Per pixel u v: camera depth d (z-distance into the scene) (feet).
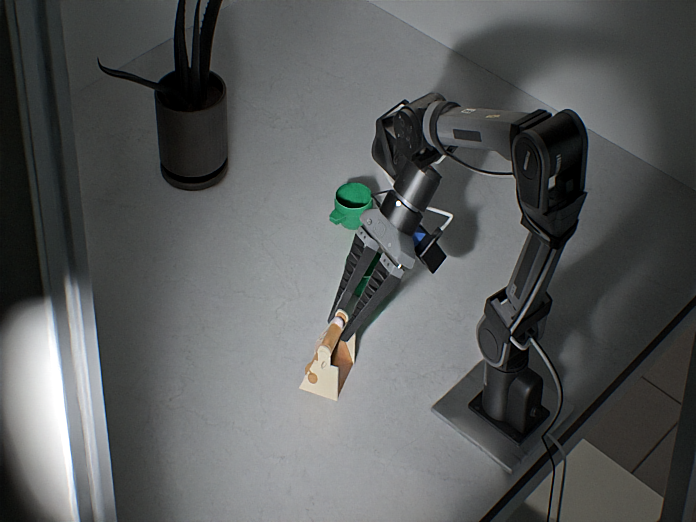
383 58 8.723
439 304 7.029
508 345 6.066
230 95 8.388
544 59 8.246
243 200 7.632
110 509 3.912
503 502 6.137
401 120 6.255
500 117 5.777
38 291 3.400
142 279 7.132
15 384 3.747
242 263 7.239
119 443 6.298
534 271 5.808
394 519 6.001
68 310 3.515
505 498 6.138
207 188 7.706
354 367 6.685
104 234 7.395
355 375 6.645
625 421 10.451
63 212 3.361
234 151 7.967
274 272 7.190
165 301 7.011
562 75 8.186
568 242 7.411
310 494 6.096
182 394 6.532
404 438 6.350
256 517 5.996
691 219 7.575
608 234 7.467
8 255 3.456
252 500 6.066
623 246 7.394
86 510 3.828
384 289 6.444
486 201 7.662
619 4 7.673
